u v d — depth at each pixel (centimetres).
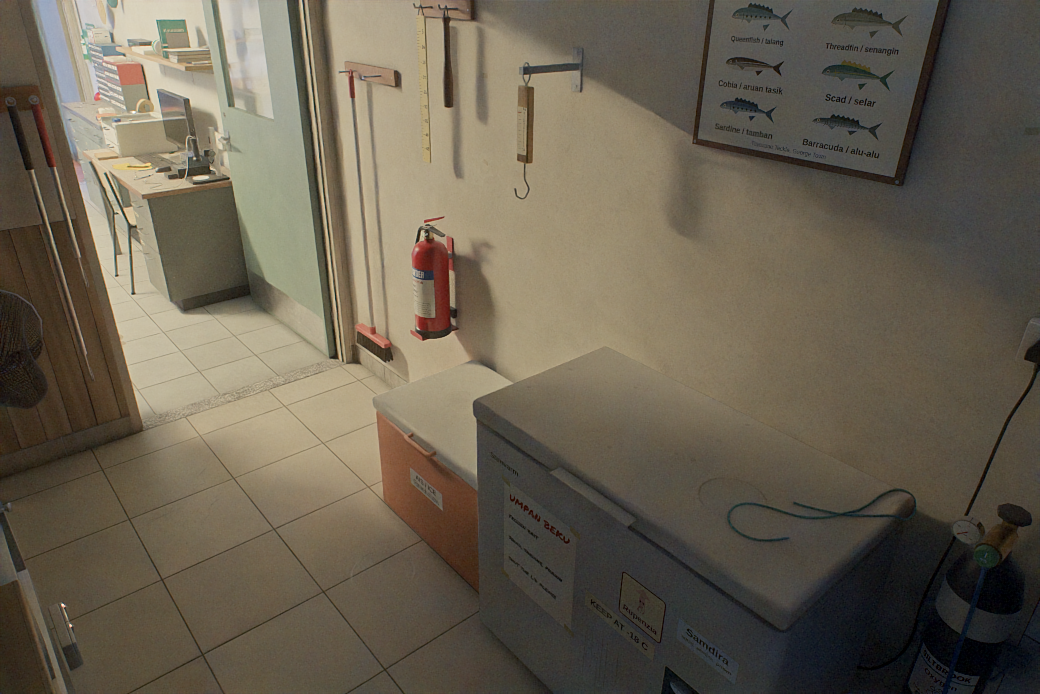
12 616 81.9
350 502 285.0
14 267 272.0
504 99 237.4
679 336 208.4
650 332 216.8
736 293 189.1
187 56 407.9
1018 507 142.1
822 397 178.3
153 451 313.3
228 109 396.3
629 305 220.3
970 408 152.1
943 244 146.9
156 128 487.1
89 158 483.0
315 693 209.0
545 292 249.6
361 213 325.5
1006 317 141.9
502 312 272.8
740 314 190.0
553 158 227.5
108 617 232.5
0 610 82.7
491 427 189.0
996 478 152.1
